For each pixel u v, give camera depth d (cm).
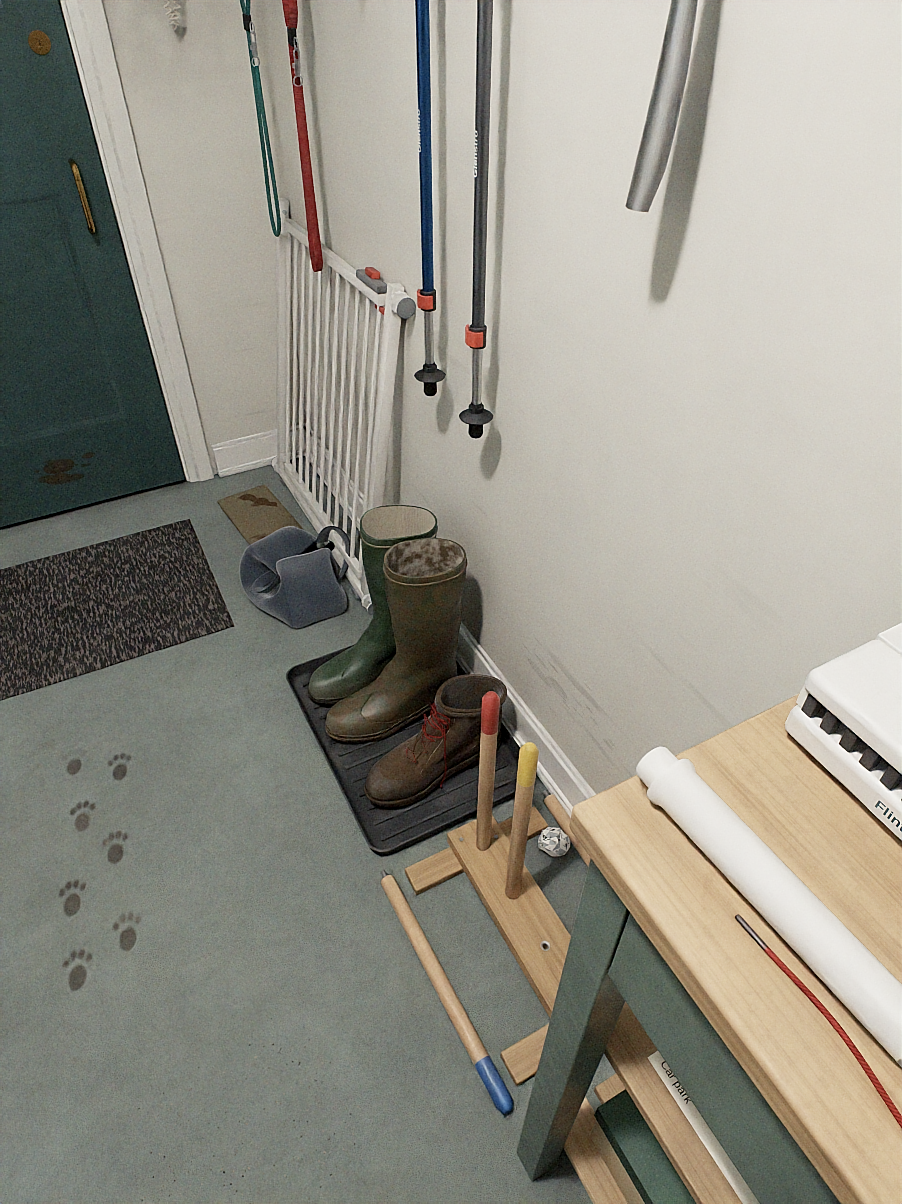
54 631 176.8
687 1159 63.3
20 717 158.1
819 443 69.0
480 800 121.0
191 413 210.8
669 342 82.2
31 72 152.6
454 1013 113.4
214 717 158.5
